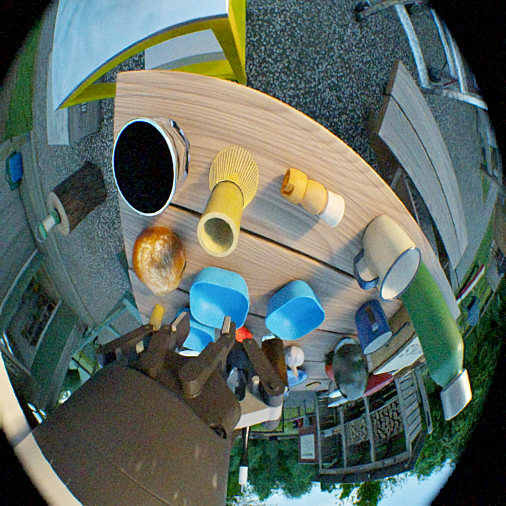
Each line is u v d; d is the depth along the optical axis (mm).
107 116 700
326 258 246
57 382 1973
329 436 2646
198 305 295
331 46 458
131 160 133
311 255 246
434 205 384
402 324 286
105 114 690
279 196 203
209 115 157
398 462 681
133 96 139
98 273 1580
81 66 114
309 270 263
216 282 231
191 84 138
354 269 203
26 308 2249
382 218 183
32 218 1198
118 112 147
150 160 134
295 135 161
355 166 165
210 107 153
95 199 905
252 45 534
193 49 363
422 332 146
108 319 626
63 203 606
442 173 292
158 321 334
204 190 207
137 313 765
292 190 167
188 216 230
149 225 242
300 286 246
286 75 602
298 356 367
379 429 1376
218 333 392
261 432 3010
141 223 241
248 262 265
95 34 87
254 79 634
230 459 20349
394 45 281
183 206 222
